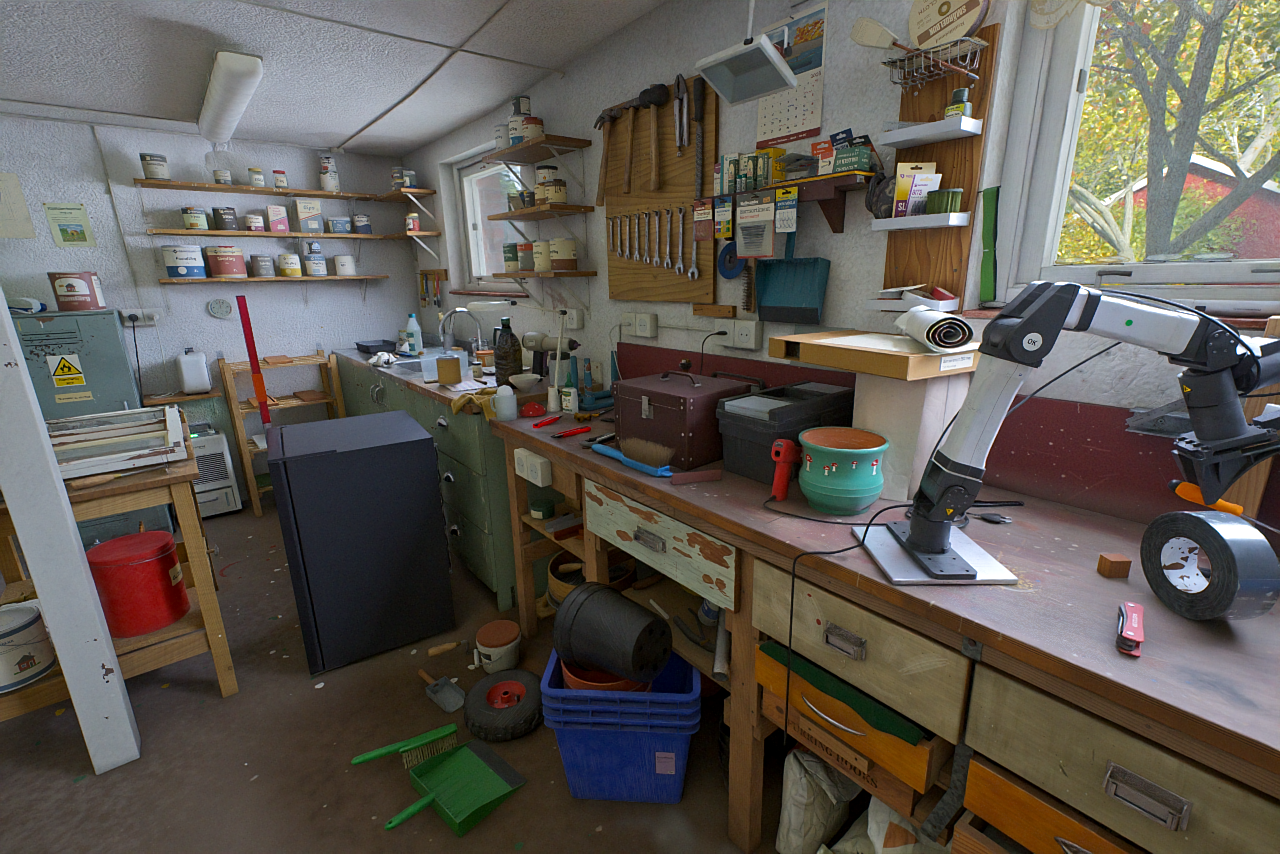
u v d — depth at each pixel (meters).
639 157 2.038
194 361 3.233
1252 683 0.707
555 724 1.460
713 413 1.494
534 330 2.907
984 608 0.864
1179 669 0.732
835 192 1.373
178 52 2.045
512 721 1.743
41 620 1.717
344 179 3.720
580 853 1.424
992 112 1.216
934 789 1.047
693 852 1.420
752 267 1.745
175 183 3.070
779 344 1.370
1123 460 1.134
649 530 1.438
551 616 2.380
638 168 2.053
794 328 1.692
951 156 1.277
